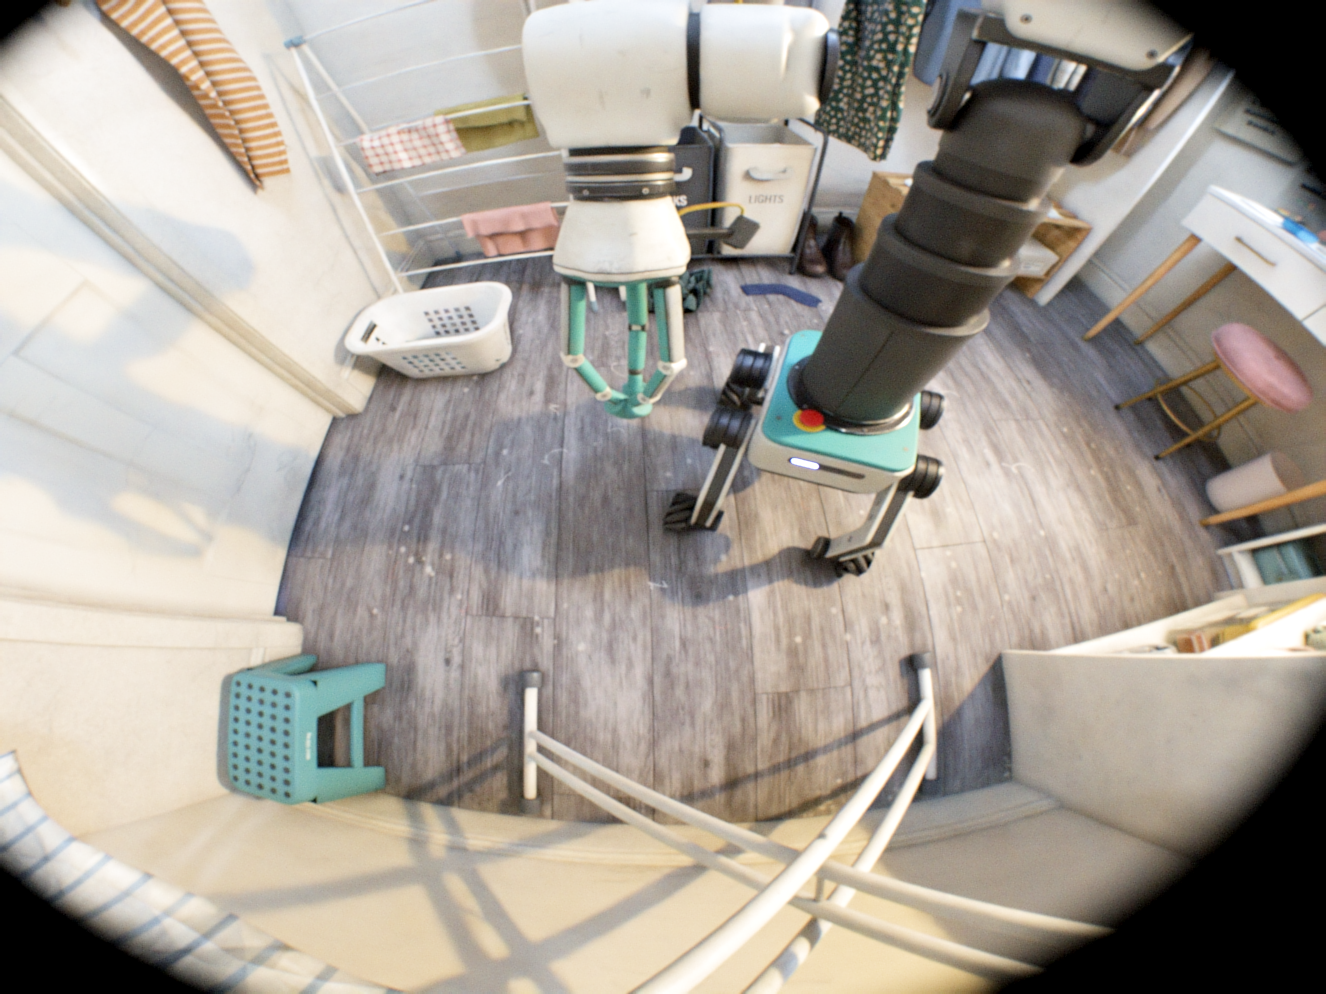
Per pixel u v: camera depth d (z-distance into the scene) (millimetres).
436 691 757
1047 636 633
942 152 220
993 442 901
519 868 421
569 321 268
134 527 568
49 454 423
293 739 520
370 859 392
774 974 116
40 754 241
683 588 829
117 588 507
